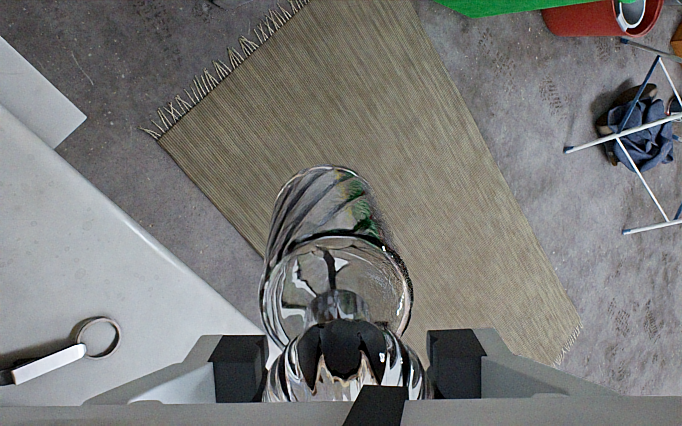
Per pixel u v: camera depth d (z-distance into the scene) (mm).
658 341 2714
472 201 1833
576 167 2139
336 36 1461
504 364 100
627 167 2172
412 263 1724
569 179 2125
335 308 132
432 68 1658
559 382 90
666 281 2672
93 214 392
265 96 1374
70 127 396
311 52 1427
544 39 1930
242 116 1348
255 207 1402
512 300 2025
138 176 1238
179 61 1252
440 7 1651
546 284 2128
